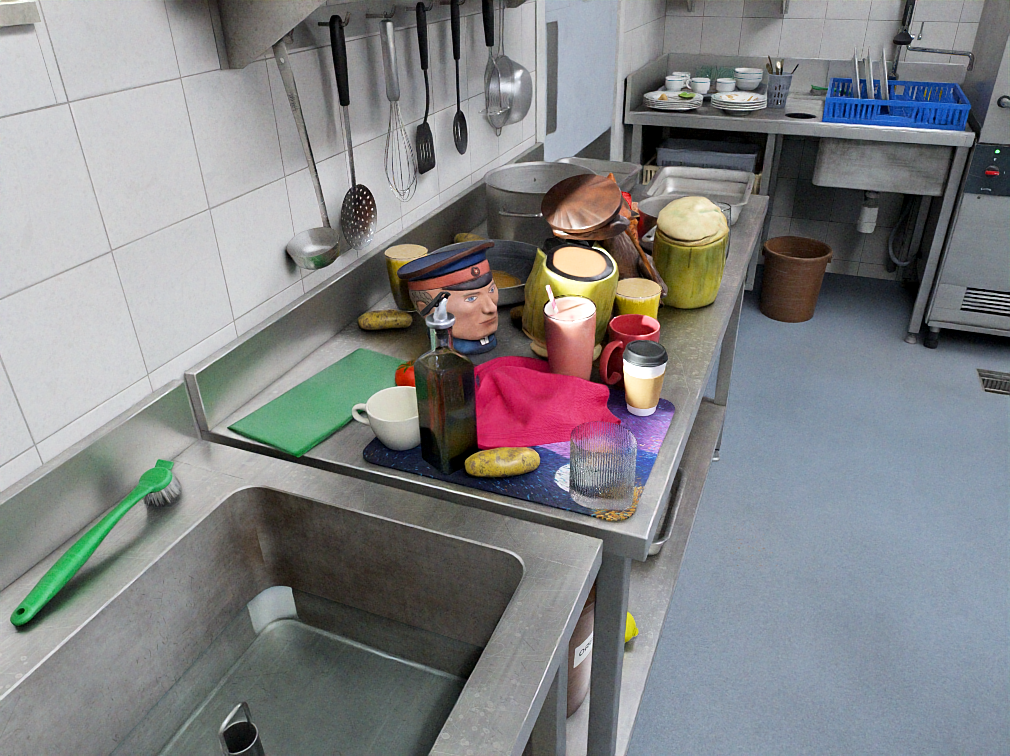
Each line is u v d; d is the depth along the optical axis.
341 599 1.090
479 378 1.252
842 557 2.133
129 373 1.019
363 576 1.045
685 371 1.283
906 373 3.012
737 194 2.131
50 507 0.912
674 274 1.463
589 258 1.224
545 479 1.030
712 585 2.050
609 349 1.186
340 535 1.021
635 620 1.667
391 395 1.125
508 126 2.083
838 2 3.346
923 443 2.599
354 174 1.368
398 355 1.349
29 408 0.890
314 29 1.246
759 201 2.088
